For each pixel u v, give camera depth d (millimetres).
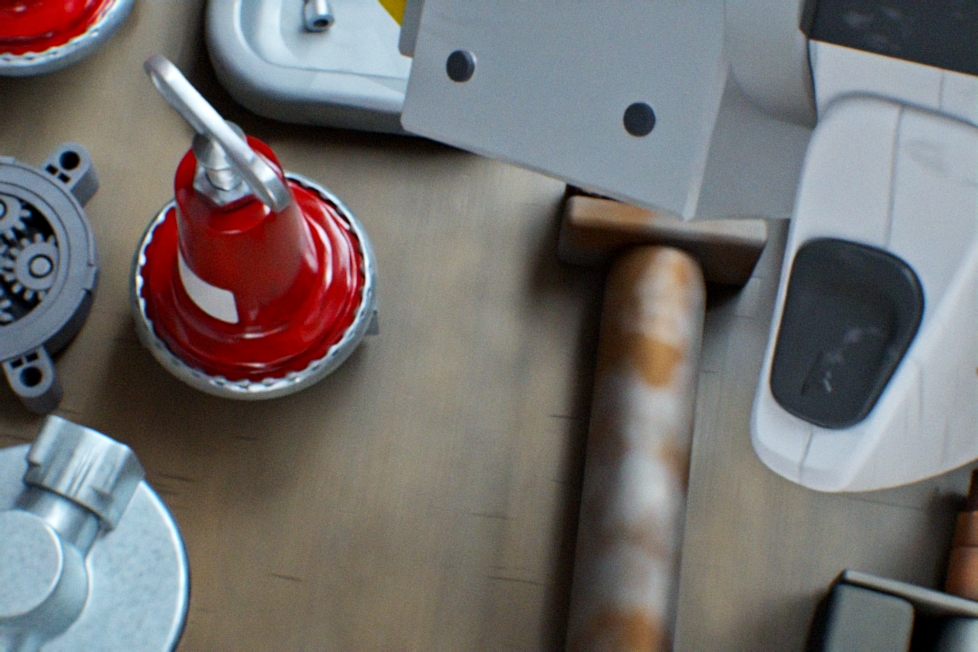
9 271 523
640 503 489
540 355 533
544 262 542
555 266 542
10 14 519
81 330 532
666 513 491
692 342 509
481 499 519
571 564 514
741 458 524
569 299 538
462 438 524
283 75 535
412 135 554
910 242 299
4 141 550
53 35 522
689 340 508
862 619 487
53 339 516
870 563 516
